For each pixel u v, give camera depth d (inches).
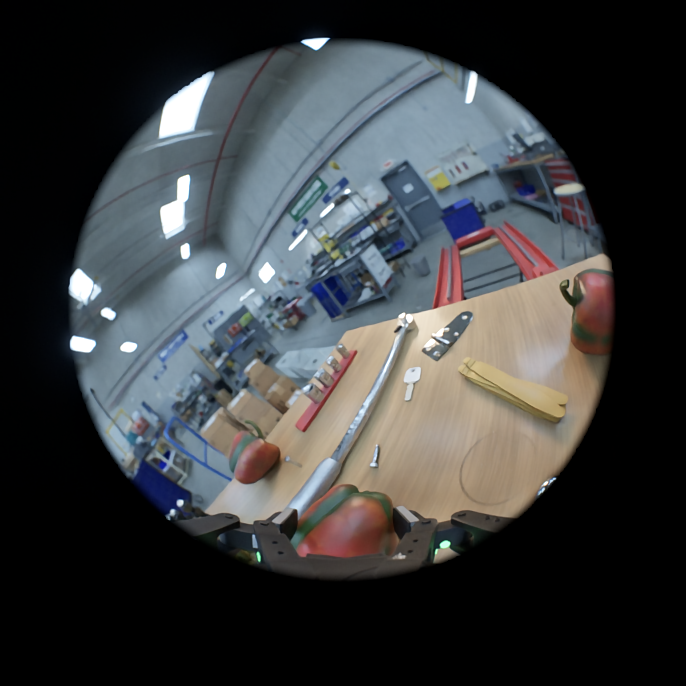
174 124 62.78
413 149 116.63
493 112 39.99
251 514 4.41
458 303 10.37
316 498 4.38
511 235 32.20
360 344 14.71
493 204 103.75
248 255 368.23
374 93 83.87
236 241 359.77
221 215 328.06
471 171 101.92
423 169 126.56
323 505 2.91
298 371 90.80
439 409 5.87
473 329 7.85
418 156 119.54
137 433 65.65
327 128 132.56
